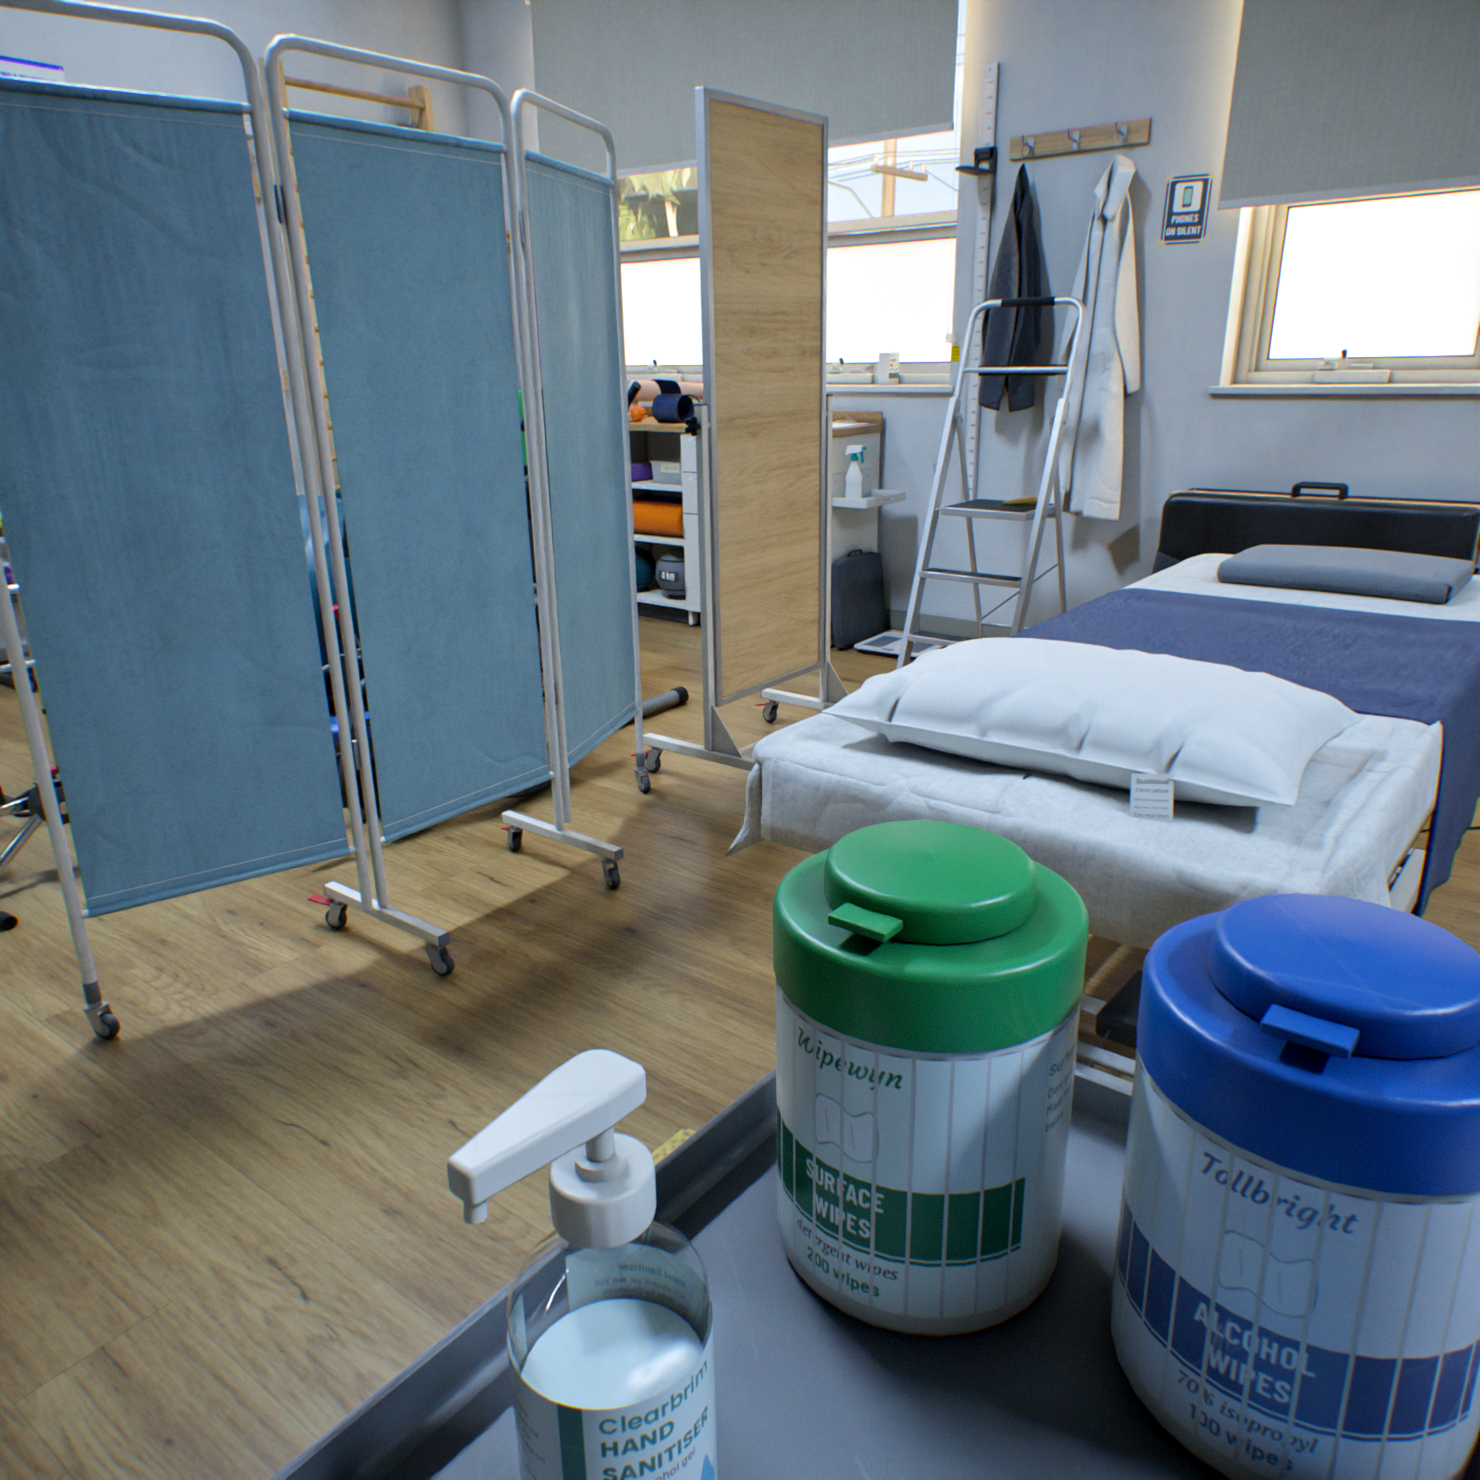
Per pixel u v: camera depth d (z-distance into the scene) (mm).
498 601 2520
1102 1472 389
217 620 2098
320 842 2314
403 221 2172
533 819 2875
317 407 2095
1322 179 3625
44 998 2312
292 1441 1366
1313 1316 351
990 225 4378
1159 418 4184
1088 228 4071
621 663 3105
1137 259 4090
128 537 1988
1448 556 3510
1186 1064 361
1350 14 3481
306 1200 1746
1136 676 1408
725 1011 2216
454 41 5744
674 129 5041
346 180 2072
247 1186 1779
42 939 2546
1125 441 4279
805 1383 423
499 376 2413
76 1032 2194
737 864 2846
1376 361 3909
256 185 5078
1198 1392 383
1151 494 4272
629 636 3142
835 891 427
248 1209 1731
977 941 409
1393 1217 333
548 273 2523
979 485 4682
